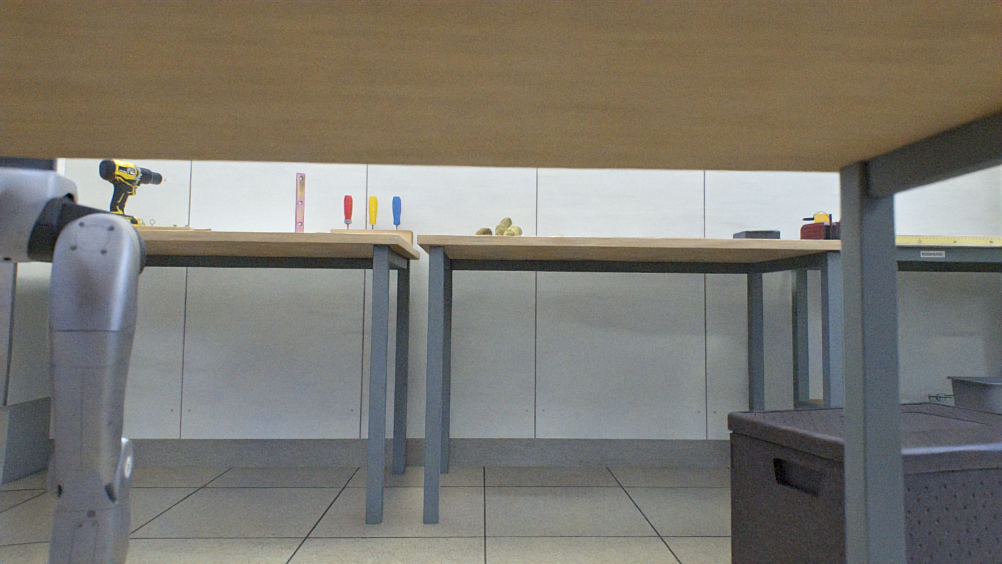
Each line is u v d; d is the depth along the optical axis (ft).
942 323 7.856
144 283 7.525
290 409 7.501
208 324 7.524
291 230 7.625
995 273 7.918
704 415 7.678
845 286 2.345
